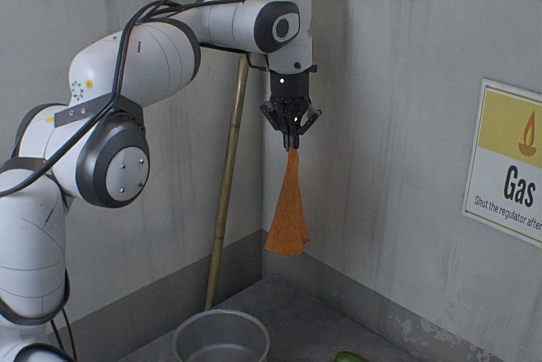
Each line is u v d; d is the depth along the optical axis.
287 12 0.920
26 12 0.872
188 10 0.933
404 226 1.140
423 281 1.146
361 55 1.085
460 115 0.968
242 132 1.329
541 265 0.934
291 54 1.009
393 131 1.087
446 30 0.935
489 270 1.019
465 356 1.121
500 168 0.937
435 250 1.099
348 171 1.207
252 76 1.292
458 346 1.127
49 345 0.719
